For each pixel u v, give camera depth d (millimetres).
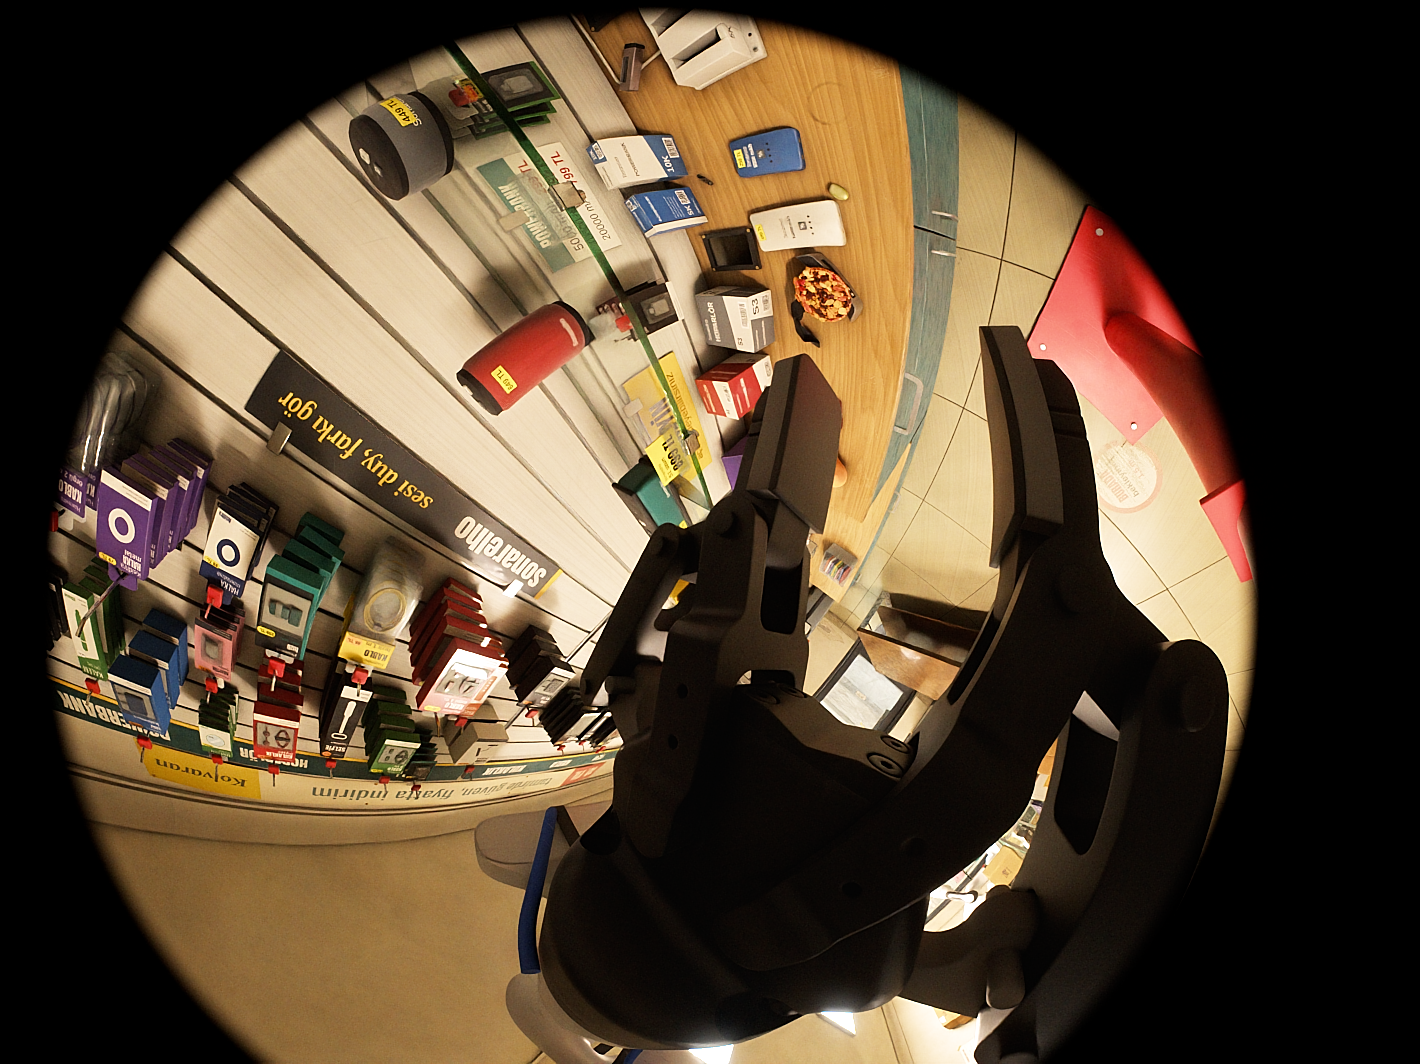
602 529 585
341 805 454
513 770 1015
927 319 192
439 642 335
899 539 1358
